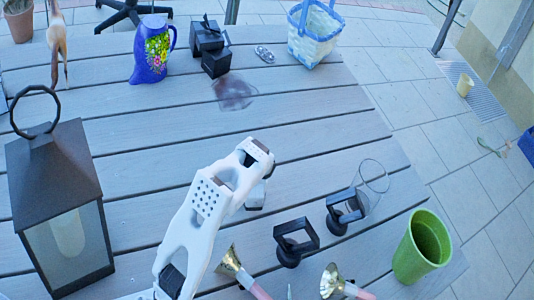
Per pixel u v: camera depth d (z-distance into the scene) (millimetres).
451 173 2159
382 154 897
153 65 806
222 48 901
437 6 4449
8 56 770
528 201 2226
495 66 3158
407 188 841
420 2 4266
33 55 796
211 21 920
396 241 727
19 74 744
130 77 829
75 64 815
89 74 806
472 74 3327
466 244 1784
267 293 589
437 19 4069
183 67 908
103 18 2233
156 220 622
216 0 2725
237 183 468
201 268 402
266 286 597
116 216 603
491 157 2438
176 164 712
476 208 2004
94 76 806
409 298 642
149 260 571
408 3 4054
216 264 600
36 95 720
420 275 616
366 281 648
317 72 1053
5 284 459
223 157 756
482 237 1851
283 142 830
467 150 2387
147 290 522
